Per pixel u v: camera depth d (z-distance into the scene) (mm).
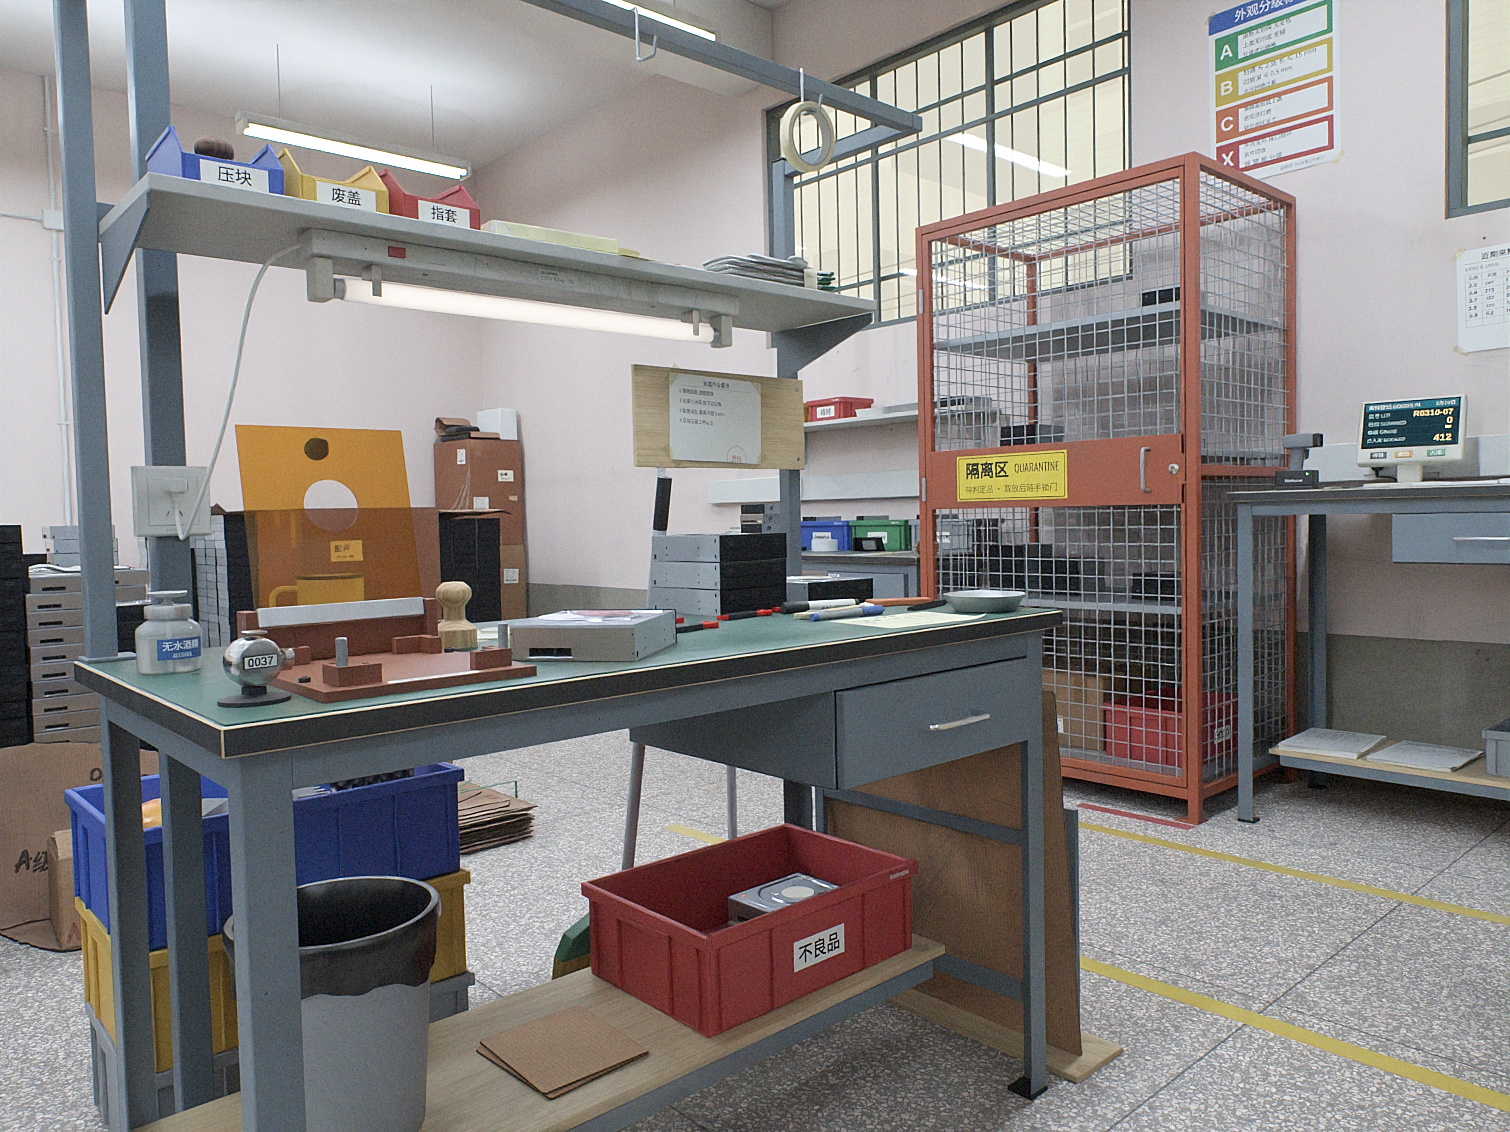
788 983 1598
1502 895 2456
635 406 1765
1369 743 3151
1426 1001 1946
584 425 6666
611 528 6496
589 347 6585
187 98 6177
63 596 2605
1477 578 3158
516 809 3040
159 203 1136
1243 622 3044
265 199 1163
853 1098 1666
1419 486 2679
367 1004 1201
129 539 6146
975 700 1515
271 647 943
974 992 1902
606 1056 1439
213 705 931
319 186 1237
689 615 1674
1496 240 3085
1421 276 3231
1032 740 1634
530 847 2977
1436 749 3090
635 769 1918
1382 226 3303
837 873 1911
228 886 1515
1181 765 3226
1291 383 3438
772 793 3495
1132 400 3943
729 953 1518
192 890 1395
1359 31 3326
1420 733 3284
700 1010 1508
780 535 1720
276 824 888
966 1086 1694
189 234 1259
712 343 1691
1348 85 3356
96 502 1259
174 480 1342
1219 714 3319
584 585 6748
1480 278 3116
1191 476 3009
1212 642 3755
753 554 1679
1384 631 3350
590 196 6503
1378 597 3358
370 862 1656
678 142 5849
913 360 4699
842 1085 1705
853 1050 1815
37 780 2547
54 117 5869
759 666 1218
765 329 1994
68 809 2571
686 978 1529
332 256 1258
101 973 1593
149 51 1345
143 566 5843
